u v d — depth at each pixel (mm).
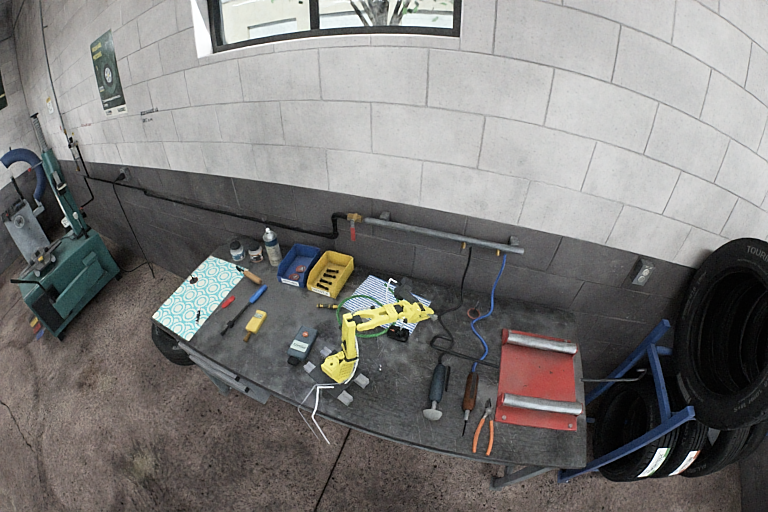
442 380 898
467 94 845
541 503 1034
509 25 670
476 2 661
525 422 771
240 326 1112
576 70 668
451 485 1215
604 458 857
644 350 911
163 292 2318
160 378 1640
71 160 2259
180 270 2395
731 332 682
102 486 872
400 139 1018
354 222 1215
